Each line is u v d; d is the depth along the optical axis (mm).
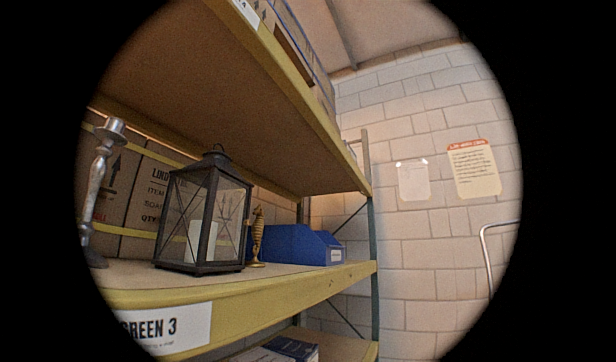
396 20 1502
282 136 700
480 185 1166
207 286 212
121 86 459
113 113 506
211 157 370
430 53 1606
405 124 1552
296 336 1055
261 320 242
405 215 1362
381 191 1495
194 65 418
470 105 1326
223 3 259
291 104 543
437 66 1542
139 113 577
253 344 961
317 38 1745
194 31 340
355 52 1862
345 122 1843
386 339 1173
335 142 651
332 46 1817
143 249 397
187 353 150
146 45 354
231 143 759
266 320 251
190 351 153
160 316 140
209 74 445
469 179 1212
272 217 1266
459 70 1432
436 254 1193
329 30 1662
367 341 982
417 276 1210
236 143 758
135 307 124
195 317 167
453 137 1338
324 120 578
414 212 1338
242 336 211
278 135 695
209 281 239
